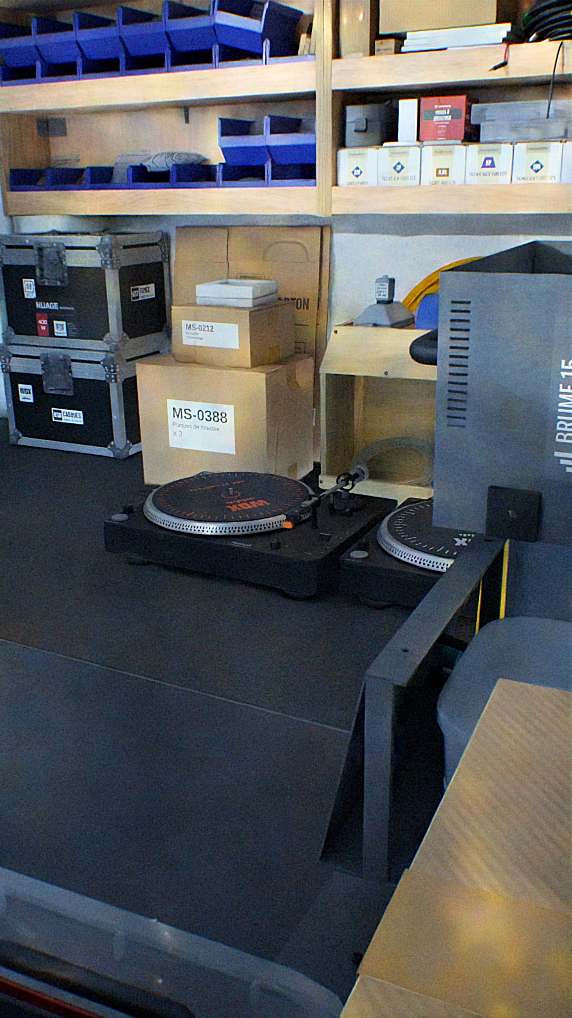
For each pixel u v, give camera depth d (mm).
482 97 1950
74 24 2156
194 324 2040
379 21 1847
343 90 1926
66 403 2416
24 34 2341
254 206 2066
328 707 1239
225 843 992
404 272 2153
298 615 1507
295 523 1554
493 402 742
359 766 661
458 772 365
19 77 2347
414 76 1824
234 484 1809
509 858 319
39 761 1141
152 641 1429
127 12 2111
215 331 2016
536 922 290
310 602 1554
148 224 2434
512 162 1811
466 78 1781
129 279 2285
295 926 879
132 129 2358
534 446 738
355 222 2172
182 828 1017
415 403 2014
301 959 628
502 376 732
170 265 2440
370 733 588
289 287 2260
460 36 1787
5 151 2352
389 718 579
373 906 673
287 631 1454
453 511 789
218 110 2234
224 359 2026
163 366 2056
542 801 347
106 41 2136
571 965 274
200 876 945
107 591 1610
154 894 922
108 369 2317
